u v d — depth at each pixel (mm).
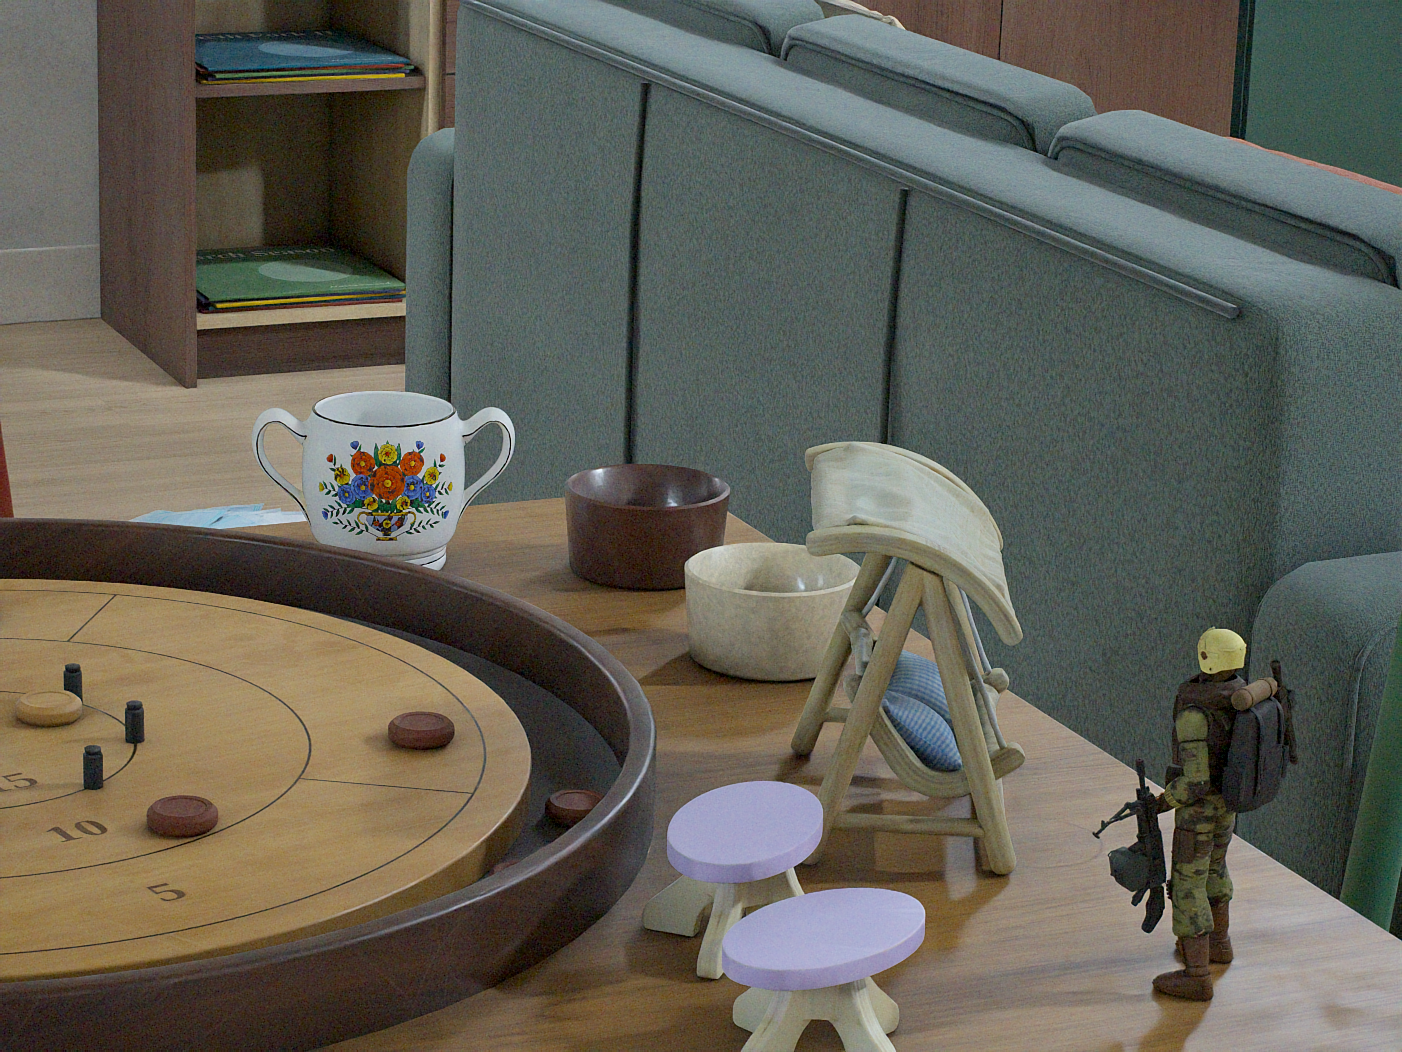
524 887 1540
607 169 3717
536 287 3928
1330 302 2667
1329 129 6321
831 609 1922
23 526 2014
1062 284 2894
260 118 5865
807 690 1917
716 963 1544
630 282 3664
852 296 3233
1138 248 2819
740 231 3437
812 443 3347
